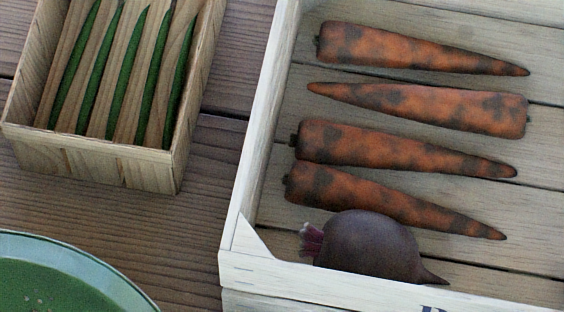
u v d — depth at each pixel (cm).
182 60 110.2
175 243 105.1
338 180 103.3
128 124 108.9
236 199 93.3
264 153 102.5
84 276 92.4
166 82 110.5
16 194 106.6
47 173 107.2
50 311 102.7
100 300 92.7
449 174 106.2
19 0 113.8
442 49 109.1
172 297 103.3
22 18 113.1
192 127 107.6
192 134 108.2
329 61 109.3
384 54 108.5
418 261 99.3
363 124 108.4
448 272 103.3
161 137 108.5
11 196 106.6
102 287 92.1
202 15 113.1
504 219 105.2
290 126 108.2
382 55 108.6
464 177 106.6
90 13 112.0
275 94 104.2
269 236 104.4
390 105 107.1
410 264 98.3
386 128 108.3
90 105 108.8
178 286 103.6
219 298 103.3
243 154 94.8
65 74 109.6
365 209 103.3
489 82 110.1
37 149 103.8
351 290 92.5
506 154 107.4
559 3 109.5
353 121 108.5
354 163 105.3
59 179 107.2
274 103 103.9
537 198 105.9
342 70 111.0
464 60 109.1
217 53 111.9
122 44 111.9
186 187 107.0
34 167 106.7
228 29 112.9
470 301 90.5
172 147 100.5
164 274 104.0
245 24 113.1
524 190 106.2
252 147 95.0
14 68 111.2
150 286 103.6
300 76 110.1
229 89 110.6
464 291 102.7
